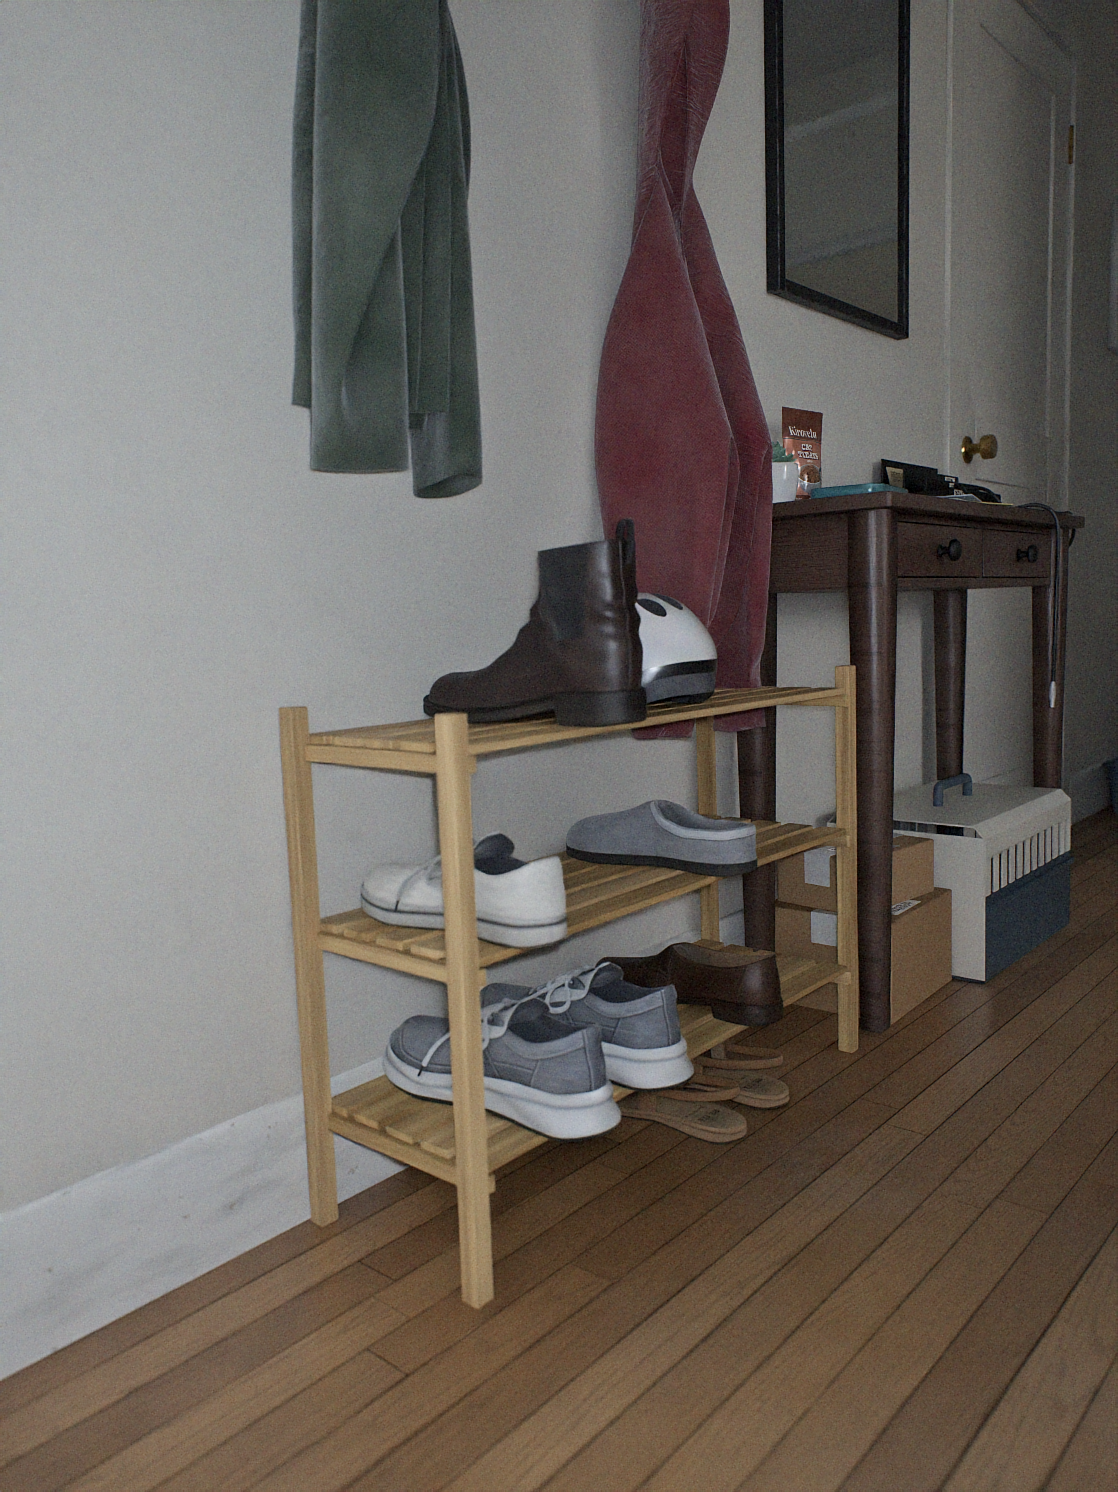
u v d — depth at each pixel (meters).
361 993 1.283
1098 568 3.312
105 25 1.010
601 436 1.521
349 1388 0.959
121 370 1.034
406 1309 1.065
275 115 1.145
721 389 1.543
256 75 1.126
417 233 1.139
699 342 1.465
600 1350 0.996
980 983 1.909
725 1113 1.407
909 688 2.363
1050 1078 1.525
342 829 1.251
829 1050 1.646
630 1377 0.960
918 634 2.384
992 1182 1.259
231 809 1.143
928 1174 1.281
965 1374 0.950
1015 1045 1.642
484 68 1.360
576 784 1.554
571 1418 0.914
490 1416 0.919
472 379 1.186
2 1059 0.983
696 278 1.535
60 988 1.019
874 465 2.191
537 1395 0.942
